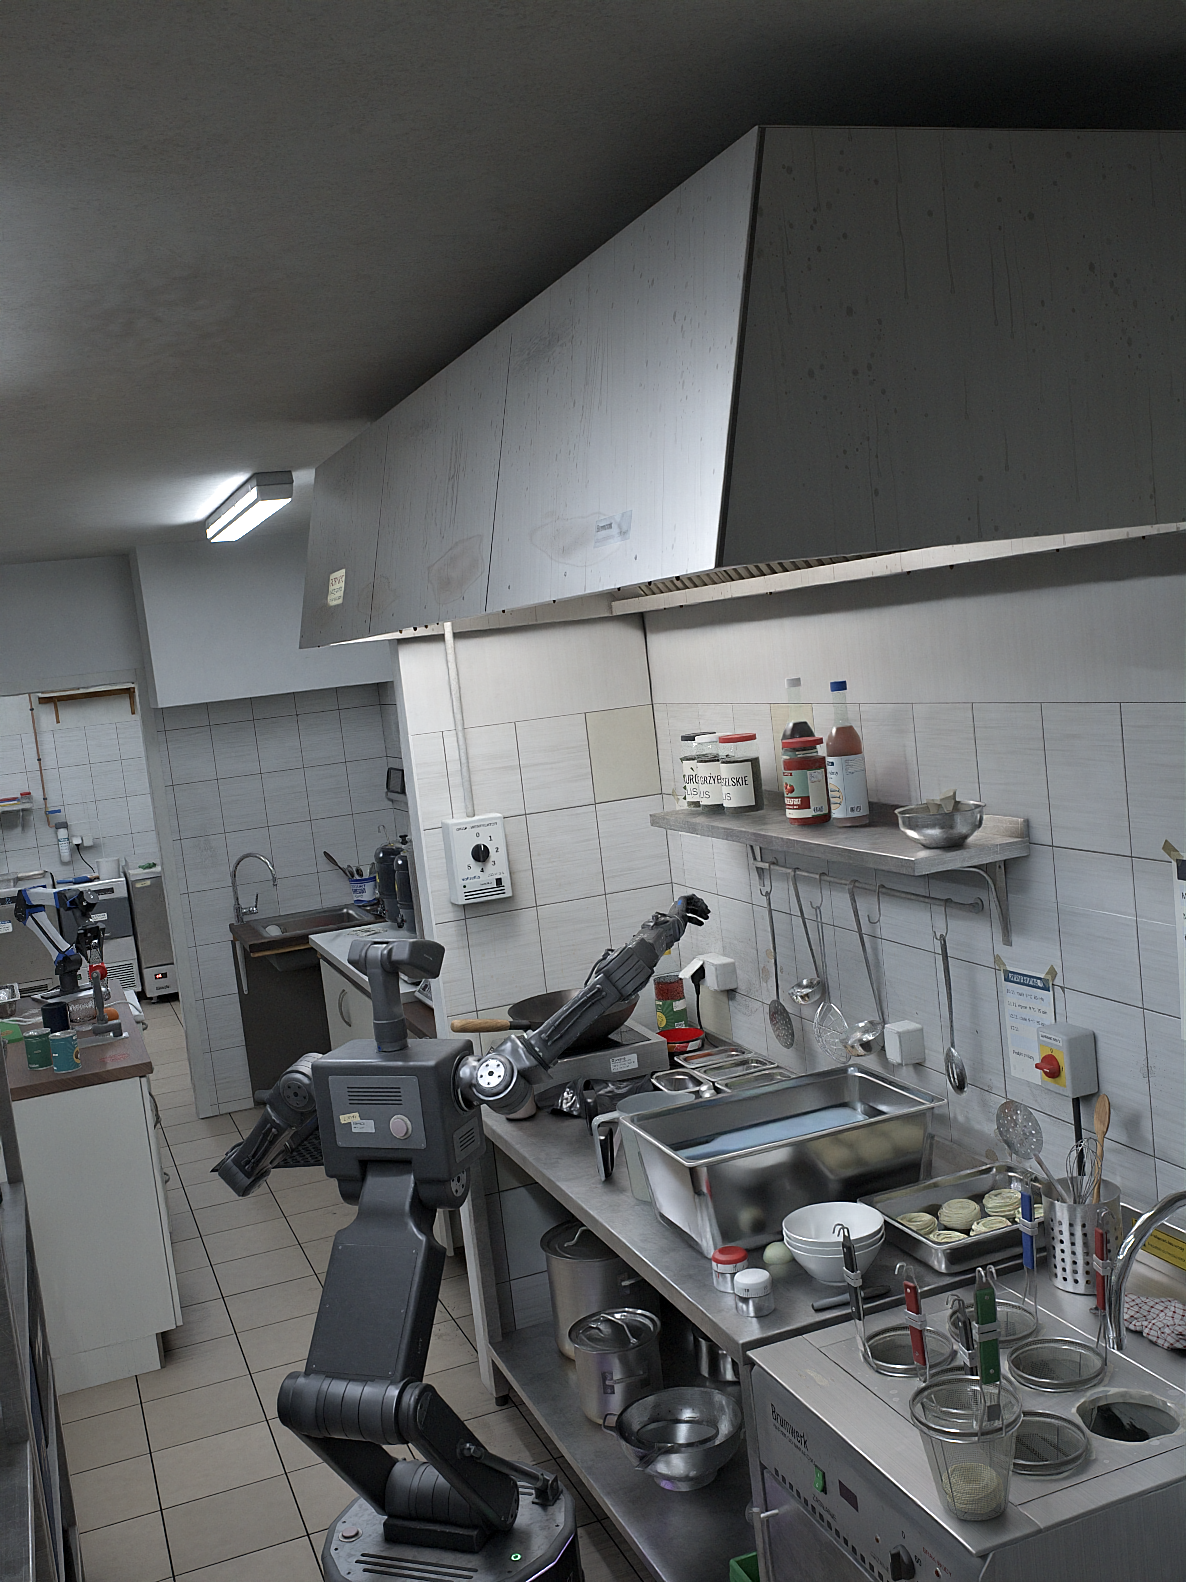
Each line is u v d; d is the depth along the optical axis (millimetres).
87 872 10192
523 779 4071
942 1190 2795
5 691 6674
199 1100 7074
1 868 9999
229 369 3022
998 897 2810
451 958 4029
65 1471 3412
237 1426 4126
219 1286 5098
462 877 3948
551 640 4080
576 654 4108
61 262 2151
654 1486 3281
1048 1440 2056
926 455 1645
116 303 2411
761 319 1566
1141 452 1745
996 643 2712
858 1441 2067
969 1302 2400
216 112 1651
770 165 1560
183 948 7008
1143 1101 2511
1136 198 1723
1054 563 2534
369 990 5339
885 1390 2194
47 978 9447
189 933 7025
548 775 4096
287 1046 7217
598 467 1906
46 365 2800
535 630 4063
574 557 1961
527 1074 2930
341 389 3376
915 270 1627
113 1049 4661
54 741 10071
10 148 1689
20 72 1489
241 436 3872
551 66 1628
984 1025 2911
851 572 2928
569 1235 4006
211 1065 7095
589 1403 3559
